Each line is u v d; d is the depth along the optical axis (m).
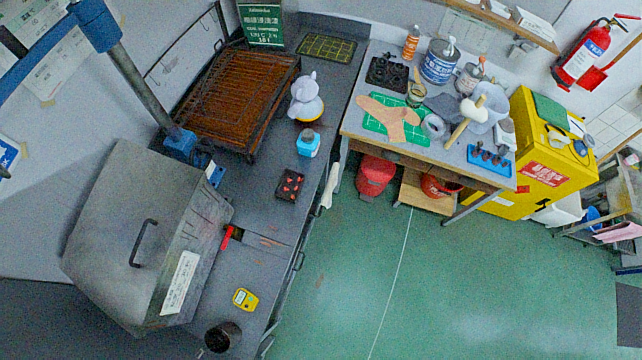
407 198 1.555
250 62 1.083
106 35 0.318
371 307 1.424
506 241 1.562
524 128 1.017
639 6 0.435
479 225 1.631
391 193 1.754
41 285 0.430
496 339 1.241
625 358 0.950
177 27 0.809
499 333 1.258
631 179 0.987
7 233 0.349
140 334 0.413
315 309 1.425
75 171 0.560
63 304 0.433
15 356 0.198
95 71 0.536
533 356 1.131
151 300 0.452
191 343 0.713
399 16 1.117
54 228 0.500
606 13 0.538
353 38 1.296
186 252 0.596
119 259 0.483
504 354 1.179
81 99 0.520
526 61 0.970
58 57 0.399
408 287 1.470
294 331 1.360
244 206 0.888
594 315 1.179
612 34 0.581
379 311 1.410
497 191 1.024
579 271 1.375
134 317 0.425
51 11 0.332
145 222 0.486
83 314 0.461
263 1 0.957
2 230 0.335
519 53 0.928
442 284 1.463
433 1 0.959
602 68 0.692
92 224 0.517
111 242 0.500
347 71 1.172
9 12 0.247
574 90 0.919
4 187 0.335
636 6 0.443
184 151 0.691
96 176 0.654
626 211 0.868
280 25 1.073
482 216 1.660
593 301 1.235
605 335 1.081
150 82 0.794
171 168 0.592
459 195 1.739
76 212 0.585
